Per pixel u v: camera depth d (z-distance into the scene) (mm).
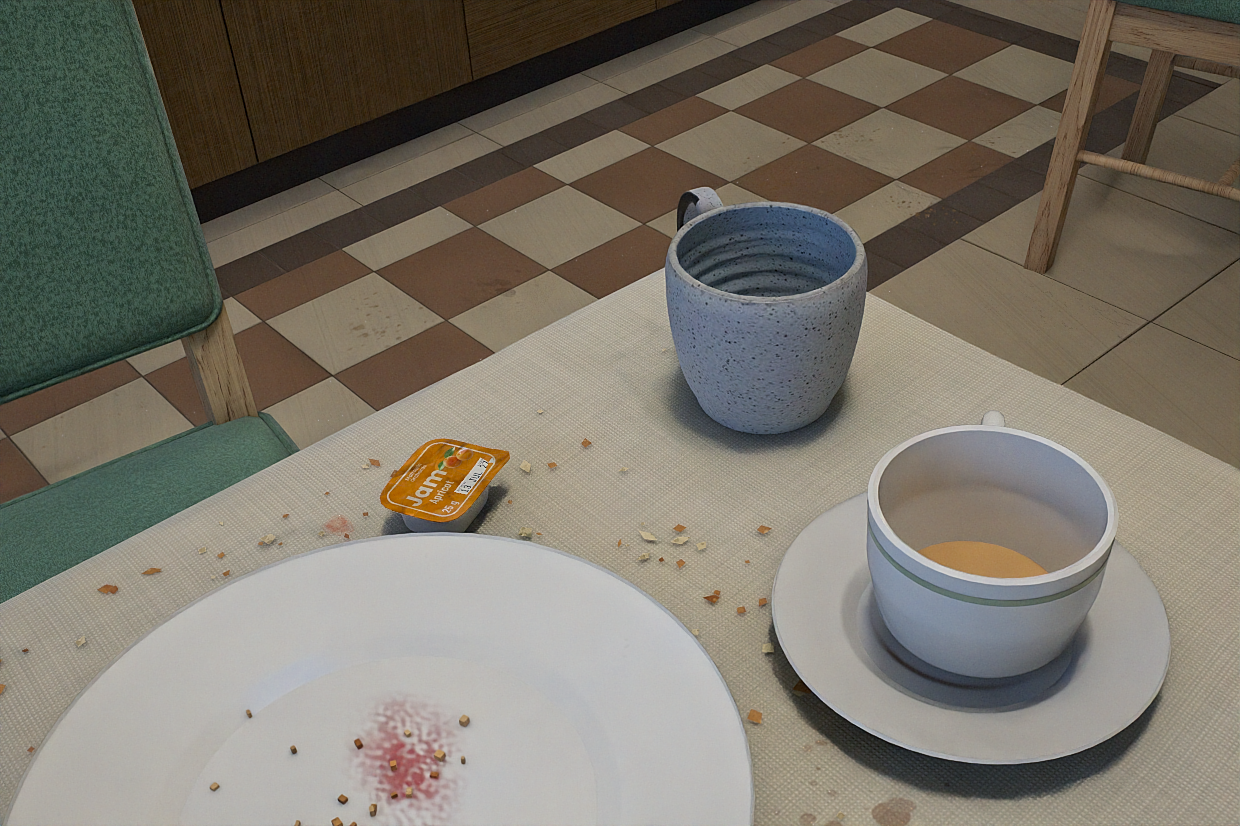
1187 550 558
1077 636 514
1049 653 483
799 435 631
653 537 578
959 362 669
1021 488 524
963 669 486
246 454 1073
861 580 542
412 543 555
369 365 2011
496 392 668
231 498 615
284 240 2318
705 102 2660
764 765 485
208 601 534
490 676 514
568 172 2459
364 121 2424
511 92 2706
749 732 497
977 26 2884
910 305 2062
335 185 2467
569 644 516
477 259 2235
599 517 594
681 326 605
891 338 689
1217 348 1936
